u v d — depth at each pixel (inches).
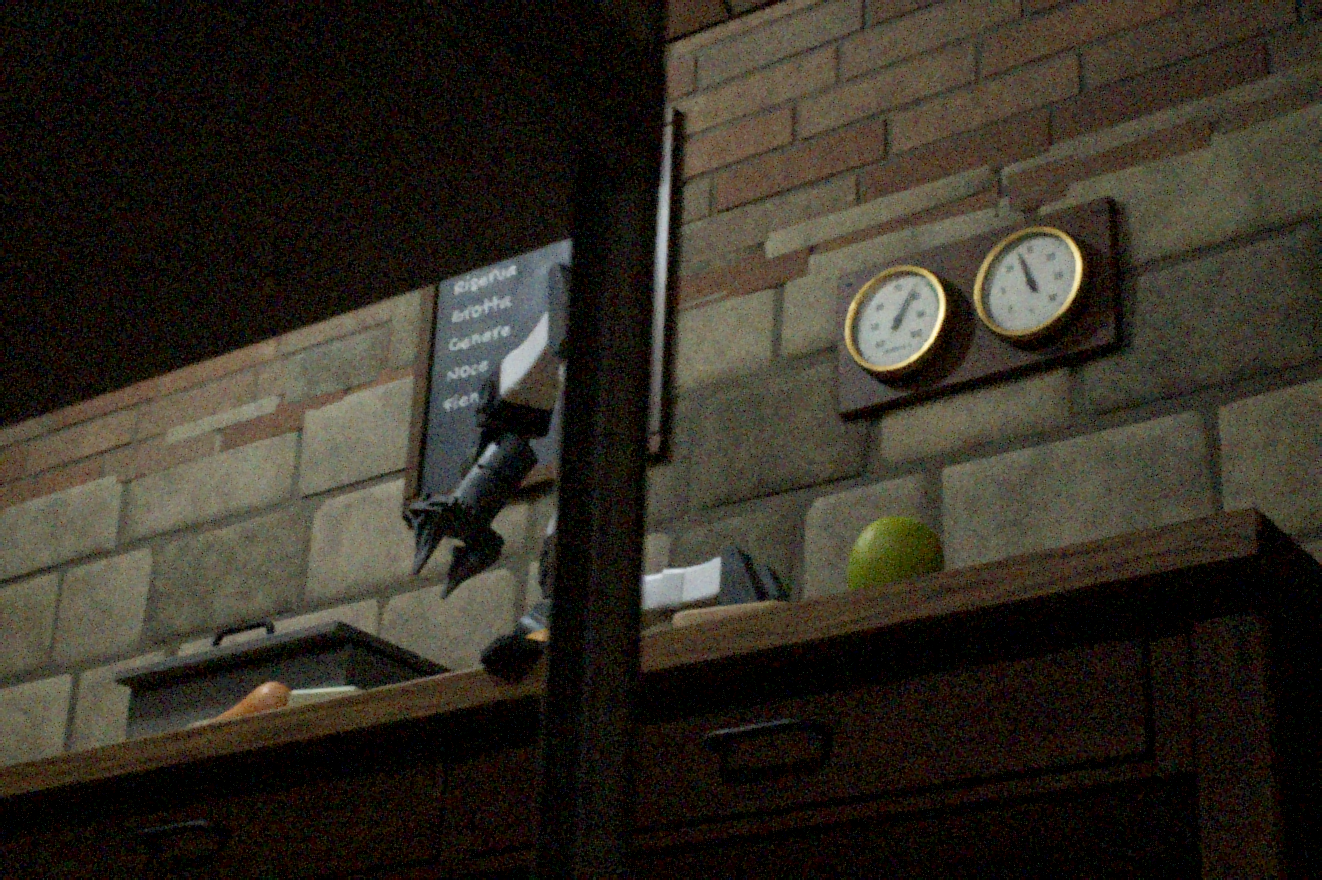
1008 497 106.69
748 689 80.57
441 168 24.18
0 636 151.21
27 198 25.13
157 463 147.54
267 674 111.12
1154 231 107.05
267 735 92.30
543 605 114.58
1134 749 70.65
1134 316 105.97
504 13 22.53
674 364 122.78
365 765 90.81
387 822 88.96
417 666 112.18
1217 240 104.79
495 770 86.49
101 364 28.99
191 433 146.40
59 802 101.39
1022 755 72.96
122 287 27.01
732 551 107.02
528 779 85.32
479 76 22.52
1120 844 81.80
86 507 150.42
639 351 23.57
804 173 121.98
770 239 121.78
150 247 26.06
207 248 26.03
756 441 117.23
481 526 98.88
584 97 23.43
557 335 92.19
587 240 24.03
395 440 134.21
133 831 97.92
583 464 22.93
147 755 96.40
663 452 120.51
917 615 75.19
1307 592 71.44
